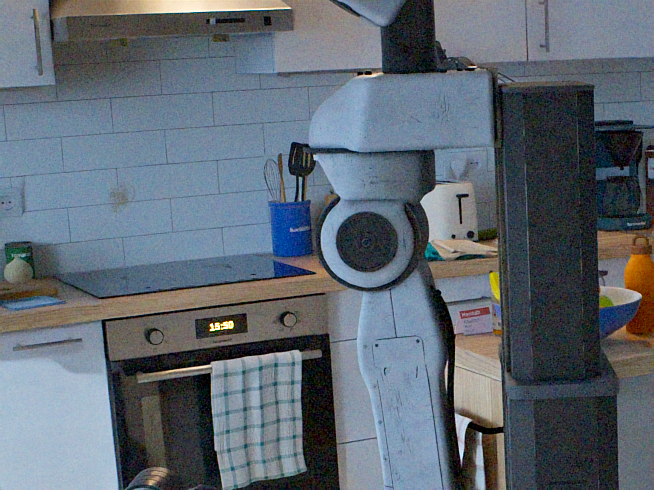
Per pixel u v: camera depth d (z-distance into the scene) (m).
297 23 4.144
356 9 1.597
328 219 1.657
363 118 1.585
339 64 4.231
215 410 3.889
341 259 1.659
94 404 3.818
